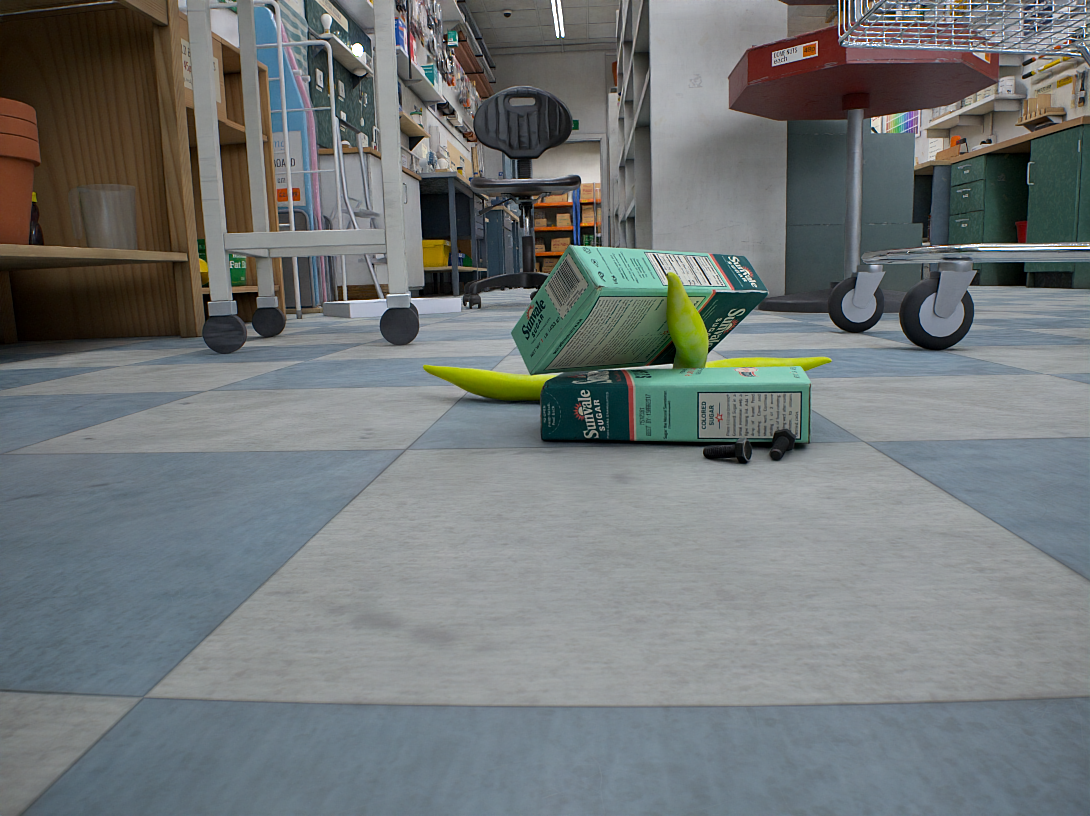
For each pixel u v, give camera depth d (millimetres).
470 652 220
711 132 2590
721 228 2648
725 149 2598
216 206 1215
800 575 268
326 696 197
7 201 1222
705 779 160
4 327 1775
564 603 251
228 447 513
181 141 1677
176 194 1690
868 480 386
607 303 467
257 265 1612
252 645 226
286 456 481
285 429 572
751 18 2514
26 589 271
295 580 277
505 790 158
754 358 682
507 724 183
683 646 219
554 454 466
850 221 2126
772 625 230
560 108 3181
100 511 369
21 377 1007
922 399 622
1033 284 4264
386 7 1209
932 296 978
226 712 190
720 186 2622
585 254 465
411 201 4988
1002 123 5432
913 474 394
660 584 264
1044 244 948
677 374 496
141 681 205
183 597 263
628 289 469
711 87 2563
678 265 512
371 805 154
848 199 2122
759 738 173
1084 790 148
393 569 285
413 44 5637
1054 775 154
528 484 399
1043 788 150
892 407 590
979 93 5417
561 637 227
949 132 6278
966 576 260
